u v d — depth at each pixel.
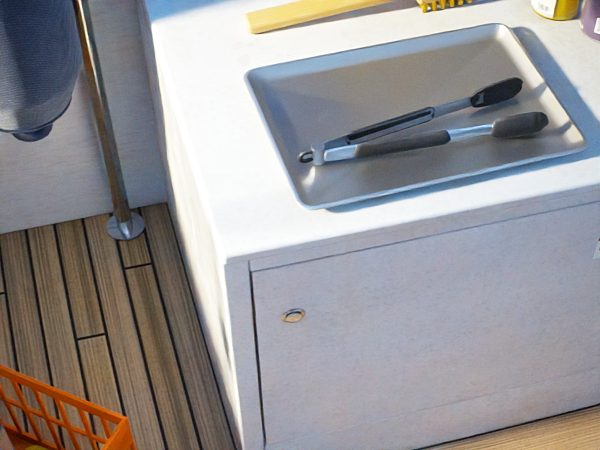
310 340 1.346
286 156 1.233
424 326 1.389
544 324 1.466
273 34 1.377
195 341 1.810
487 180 1.216
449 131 1.226
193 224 1.446
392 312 1.343
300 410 1.483
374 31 1.380
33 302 1.862
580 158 1.237
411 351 1.431
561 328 1.488
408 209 1.189
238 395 1.410
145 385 1.755
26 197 1.893
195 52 1.356
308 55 1.351
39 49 1.360
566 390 1.651
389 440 1.628
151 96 1.737
